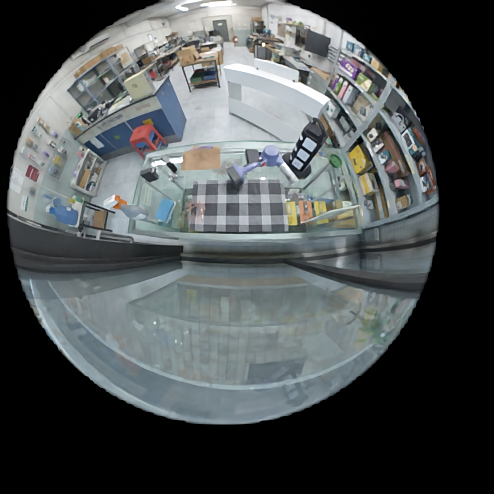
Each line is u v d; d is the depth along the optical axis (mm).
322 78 1005
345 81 652
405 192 494
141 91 1004
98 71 1075
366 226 824
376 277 220
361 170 906
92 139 1508
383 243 798
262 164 525
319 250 1279
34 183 627
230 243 1432
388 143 539
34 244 132
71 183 1348
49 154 831
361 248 1072
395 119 311
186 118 2090
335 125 1183
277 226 508
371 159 804
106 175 2005
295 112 1879
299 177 527
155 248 941
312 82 1269
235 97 1734
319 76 1042
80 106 1154
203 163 611
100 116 1225
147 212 578
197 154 608
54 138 854
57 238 247
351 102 787
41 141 581
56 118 726
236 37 3217
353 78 519
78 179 1574
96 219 1529
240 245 1414
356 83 514
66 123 1002
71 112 1009
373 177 806
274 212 524
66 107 837
